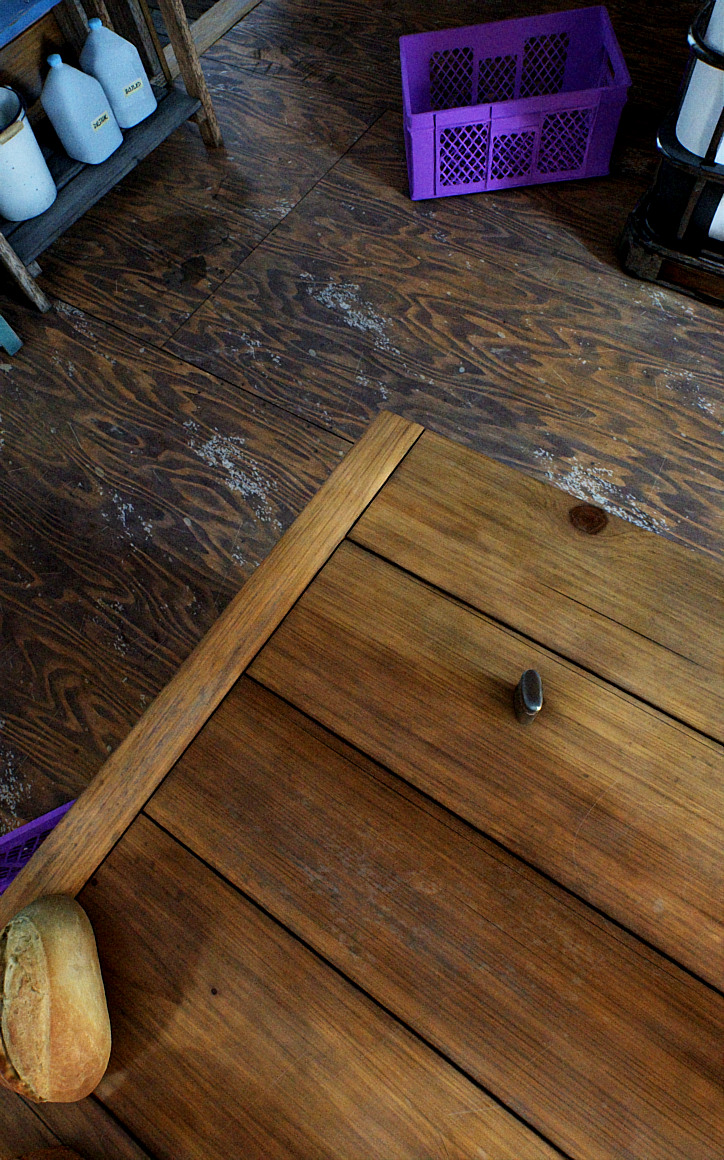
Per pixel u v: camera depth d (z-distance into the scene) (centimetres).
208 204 211.6
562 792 56.6
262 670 64.5
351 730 61.0
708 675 59.1
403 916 54.1
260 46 246.1
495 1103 48.4
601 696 59.5
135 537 162.1
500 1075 49.0
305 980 53.1
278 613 66.8
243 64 242.4
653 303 172.9
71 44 220.1
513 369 169.5
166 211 212.7
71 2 204.8
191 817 59.4
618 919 52.2
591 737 58.2
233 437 171.3
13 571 162.3
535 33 192.9
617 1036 49.1
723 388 159.5
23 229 192.2
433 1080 49.4
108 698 145.4
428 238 193.1
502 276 183.3
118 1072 52.0
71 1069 47.5
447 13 240.2
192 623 150.5
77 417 180.6
